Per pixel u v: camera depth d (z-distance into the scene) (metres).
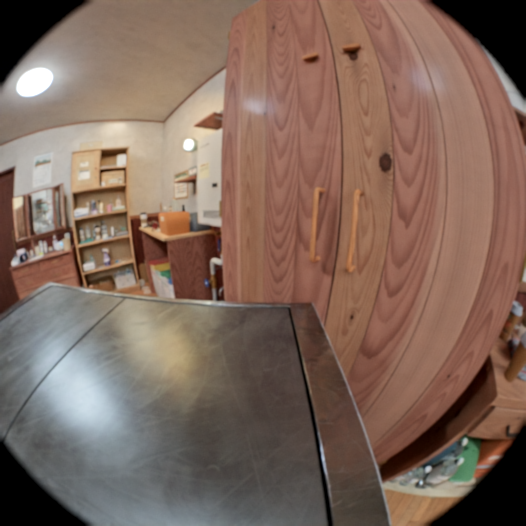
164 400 0.157
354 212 0.331
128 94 1.185
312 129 0.377
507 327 0.194
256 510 0.056
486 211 0.159
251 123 0.498
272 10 0.261
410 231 0.289
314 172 0.408
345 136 0.330
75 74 0.469
